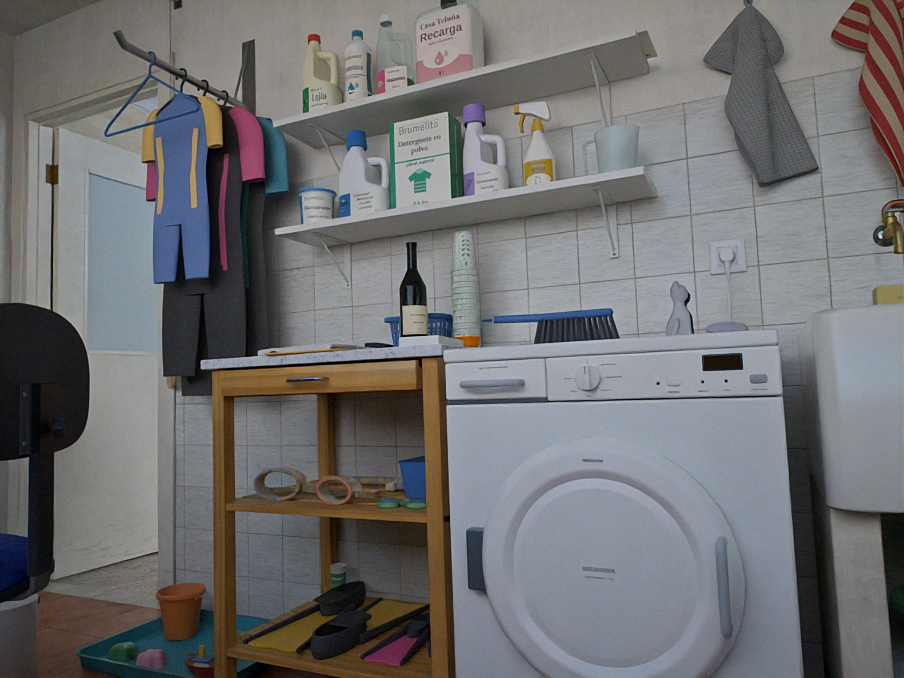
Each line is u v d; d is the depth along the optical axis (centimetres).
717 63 168.4
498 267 193.4
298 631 174.2
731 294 165.9
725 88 169.3
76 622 231.9
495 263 193.9
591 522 112.3
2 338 113.2
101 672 188.5
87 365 143.9
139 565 308.4
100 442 309.2
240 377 166.2
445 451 145.1
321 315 219.7
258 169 204.5
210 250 210.3
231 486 170.8
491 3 199.2
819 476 117.1
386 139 212.6
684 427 110.6
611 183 161.7
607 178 158.9
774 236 162.5
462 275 180.1
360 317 213.0
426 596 197.4
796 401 158.4
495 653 122.6
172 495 242.1
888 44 148.0
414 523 200.5
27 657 176.9
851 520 106.5
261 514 225.8
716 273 166.7
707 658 103.1
